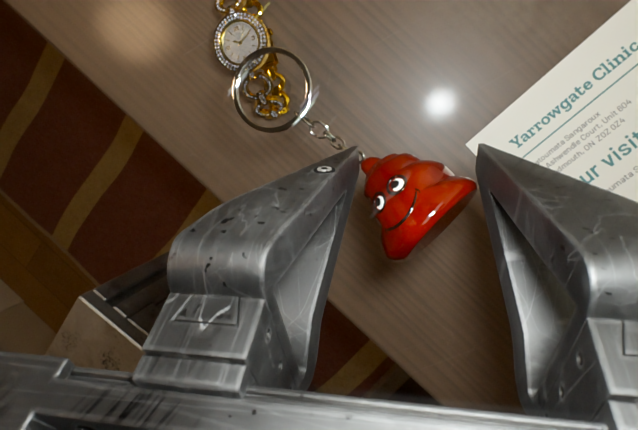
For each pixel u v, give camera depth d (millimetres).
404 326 279
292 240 90
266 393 70
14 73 1239
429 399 1155
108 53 287
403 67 245
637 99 220
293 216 90
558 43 224
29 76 1229
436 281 268
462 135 245
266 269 78
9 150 1302
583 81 224
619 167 229
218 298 81
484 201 129
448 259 263
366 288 280
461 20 233
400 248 127
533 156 238
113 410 69
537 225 87
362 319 285
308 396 69
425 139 251
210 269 79
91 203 1275
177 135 288
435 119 247
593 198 86
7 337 1314
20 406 72
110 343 368
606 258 66
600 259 66
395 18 240
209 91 276
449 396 283
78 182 1270
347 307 286
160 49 277
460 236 258
